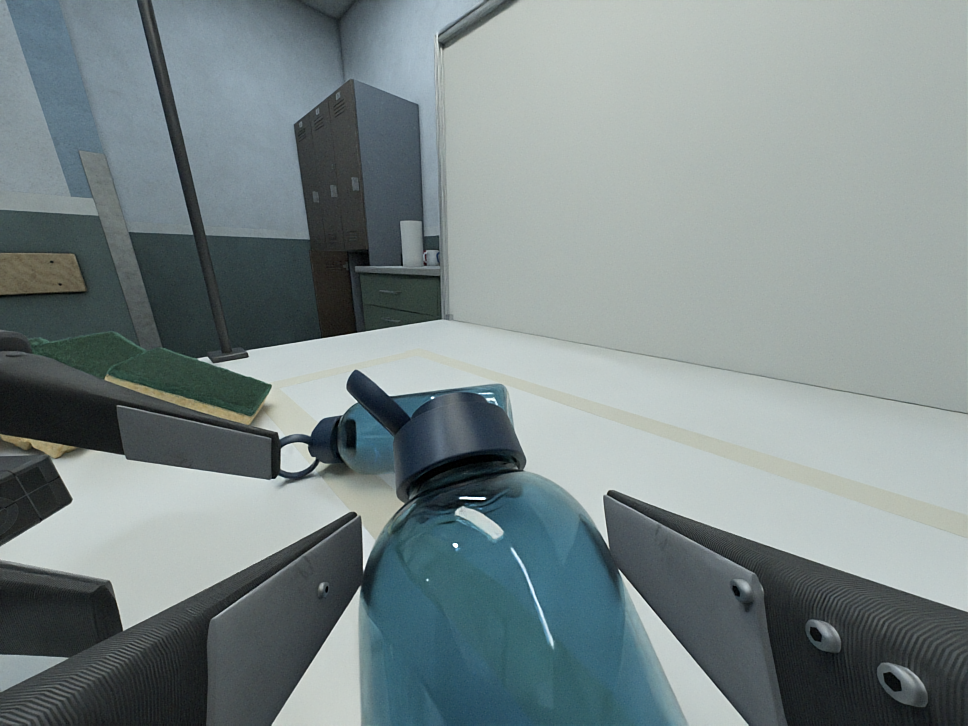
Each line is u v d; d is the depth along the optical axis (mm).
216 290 630
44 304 1217
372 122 1942
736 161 528
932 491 283
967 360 417
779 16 465
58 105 1149
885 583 202
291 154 2496
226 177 2258
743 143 518
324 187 2295
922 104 401
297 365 622
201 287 2286
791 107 475
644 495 278
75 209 1222
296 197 2579
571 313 789
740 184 531
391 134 2037
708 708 146
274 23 2267
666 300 641
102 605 64
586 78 656
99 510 262
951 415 422
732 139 526
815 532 240
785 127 484
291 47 2361
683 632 59
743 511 260
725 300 577
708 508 264
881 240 445
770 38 475
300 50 2402
